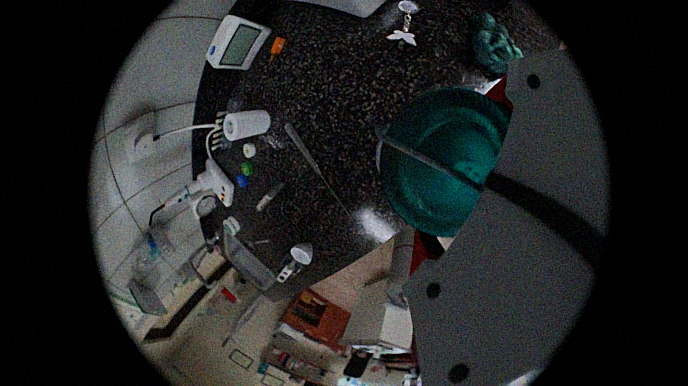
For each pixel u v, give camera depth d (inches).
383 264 61.05
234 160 12.77
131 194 4.83
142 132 3.80
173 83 4.89
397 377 74.15
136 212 5.92
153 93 3.49
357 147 8.85
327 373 62.09
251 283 30.02
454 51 4.71
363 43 6.00
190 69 5.53
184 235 16.84
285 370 49.78
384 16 4.79
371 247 11.84
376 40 5.73
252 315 61.07
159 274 11.33
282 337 69.76
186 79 5.88
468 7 2.54
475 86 5.21
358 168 9.39
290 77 7.95
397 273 30.67
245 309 61.62
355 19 5.27
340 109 8.14
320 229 12.68
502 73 4.07
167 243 10.37
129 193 4.51
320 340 69.00
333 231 12.31
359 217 10.92
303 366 59.95
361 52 6.29
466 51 4.42
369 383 66.66
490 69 4.16
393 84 6.71
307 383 48.02
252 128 8.47
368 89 7.21
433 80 5.94
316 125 8.98
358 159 9.15
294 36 6.48
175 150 9.33
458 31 3.93
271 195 11.95
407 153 2.62
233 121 7.18
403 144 2.62
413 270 3.24
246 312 60.00
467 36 3.88
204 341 36.19
